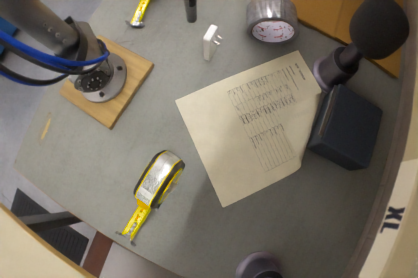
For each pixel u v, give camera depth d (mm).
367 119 439
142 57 524
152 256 472
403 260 86
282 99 522
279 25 532
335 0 555
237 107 519
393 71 523
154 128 514
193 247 476
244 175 497
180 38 546
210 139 509
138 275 989
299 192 492
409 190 95
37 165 501
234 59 537
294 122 510
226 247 475
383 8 279
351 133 434
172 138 510
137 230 468
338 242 473
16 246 376
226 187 494
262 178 496
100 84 414
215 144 507
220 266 469
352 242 472
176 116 517
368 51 339
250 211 487
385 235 98
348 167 477
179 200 491
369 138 433
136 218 476
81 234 1235
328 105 443
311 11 546
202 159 503
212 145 507
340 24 542
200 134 511
